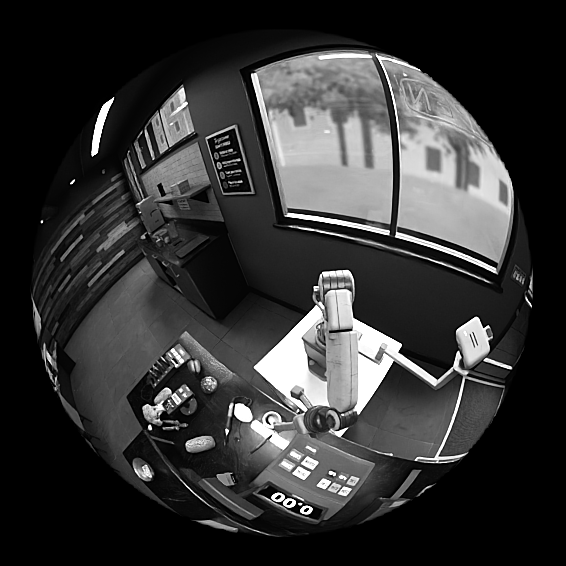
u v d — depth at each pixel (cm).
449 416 90.1
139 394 90.1
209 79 78.4
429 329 118.1
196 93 92.7
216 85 82.1
